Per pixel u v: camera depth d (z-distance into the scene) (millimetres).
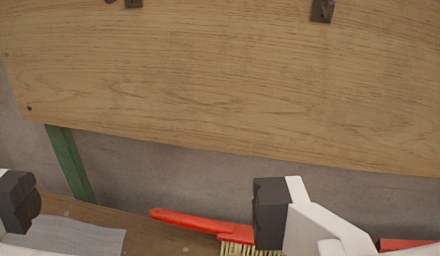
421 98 347
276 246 95
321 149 425
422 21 293
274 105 399
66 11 370
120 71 412
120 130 477
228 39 358
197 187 668
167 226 619
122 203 766
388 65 334
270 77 376
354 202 611
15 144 728
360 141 405
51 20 382
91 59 409
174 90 414
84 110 468
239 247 553
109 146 648
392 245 515
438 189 549
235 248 554
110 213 637
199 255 571
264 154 450
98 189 753
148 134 470
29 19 386
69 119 487
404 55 322
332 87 367
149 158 644
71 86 444
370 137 398
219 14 342
